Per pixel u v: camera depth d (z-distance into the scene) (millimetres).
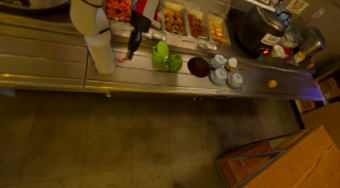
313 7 1413
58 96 1379
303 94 1399
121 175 1329
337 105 2004
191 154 1641
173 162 1538
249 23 1081
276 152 941
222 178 1669
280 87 1304
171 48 976
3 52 640
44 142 1219
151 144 1524
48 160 1187
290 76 1429
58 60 709
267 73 1306
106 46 625
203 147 1725
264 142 1480
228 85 1074
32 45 693
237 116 2095
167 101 1777
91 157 1298
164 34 945
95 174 1264
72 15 480
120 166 1352
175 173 1505
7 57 639
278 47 1341
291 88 1362
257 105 2333
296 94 1352
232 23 1309
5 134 1152
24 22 695
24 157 1143
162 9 1034
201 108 1920
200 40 1061
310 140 968
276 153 943
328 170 924
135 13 502
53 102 1347
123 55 850
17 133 1179
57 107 1344
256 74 1246
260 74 1267
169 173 1484
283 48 1366
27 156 1151
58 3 708
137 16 503
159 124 1634
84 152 1293
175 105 1796
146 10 505
